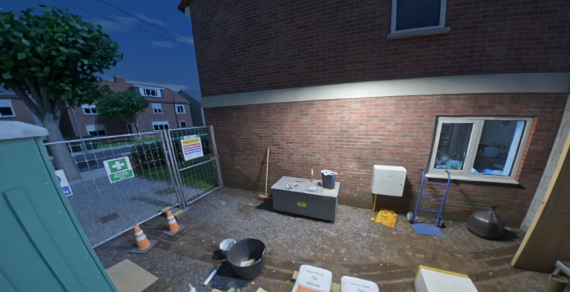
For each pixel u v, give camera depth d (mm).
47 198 952
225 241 2229
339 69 2680
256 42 3055
